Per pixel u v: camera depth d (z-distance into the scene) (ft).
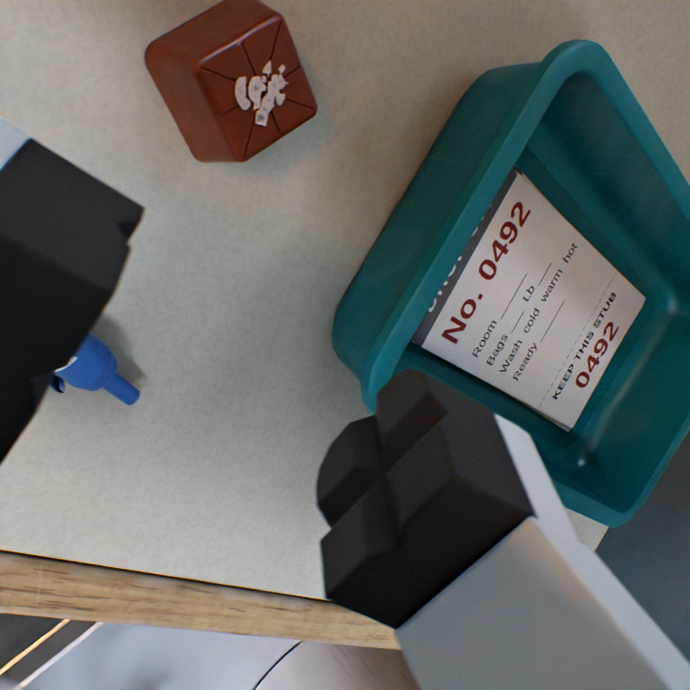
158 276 0.546
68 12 0.444
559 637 0.186
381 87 0.602
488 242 0.725
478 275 0.735
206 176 0.539
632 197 0.767
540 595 0.190
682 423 0.943
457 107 0.639
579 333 0.887
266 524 0.713
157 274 0.544
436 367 0.758
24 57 0.439
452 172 0.602
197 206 0.543
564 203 0.783
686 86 0.860
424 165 0.636
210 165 0.537
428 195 0.613
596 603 0.181
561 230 0.789
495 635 0.197
